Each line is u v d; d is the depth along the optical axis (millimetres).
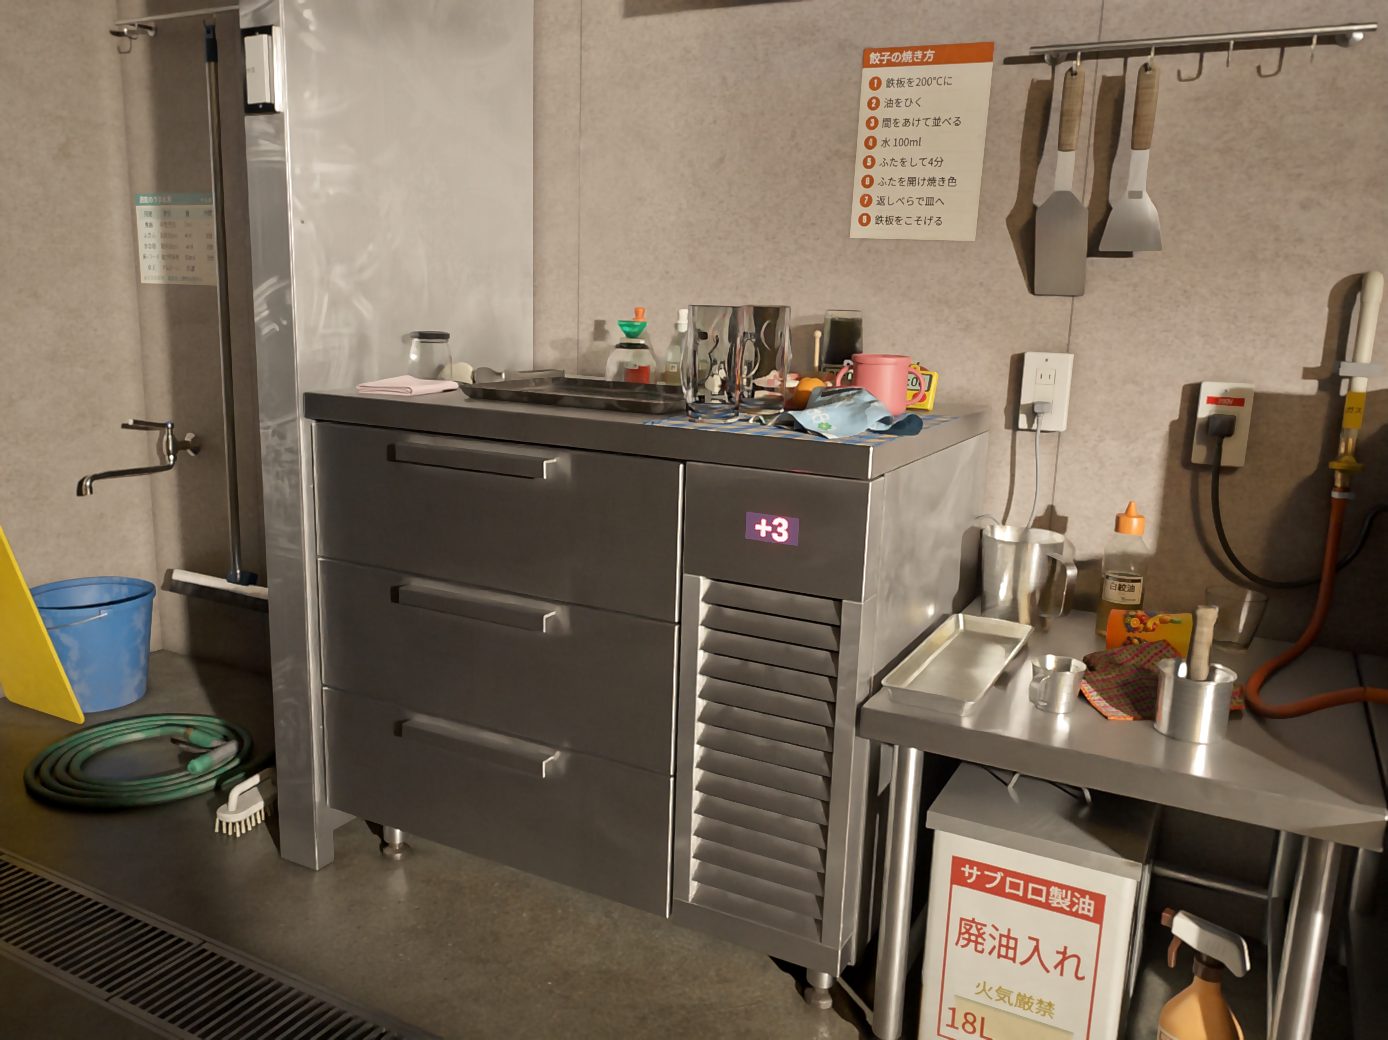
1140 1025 1503
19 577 2244
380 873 1829
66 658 2409
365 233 1744
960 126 1725
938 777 1760
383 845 1920
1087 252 1670
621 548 1451
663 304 2025
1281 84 1517
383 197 1769
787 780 1400
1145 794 1177
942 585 1626
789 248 1892
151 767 2195
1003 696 1364
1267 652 1571
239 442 2621
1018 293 1727
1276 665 1477
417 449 1554
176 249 2610
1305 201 1527
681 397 1712
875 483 1288
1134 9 1586
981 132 1711
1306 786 1133
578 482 1466
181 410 2700
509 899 1763
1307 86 1503
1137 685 1350
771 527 1342
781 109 1858
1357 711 1350
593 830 1553
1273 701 1376
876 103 1780
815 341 1766
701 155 1940
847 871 1382
